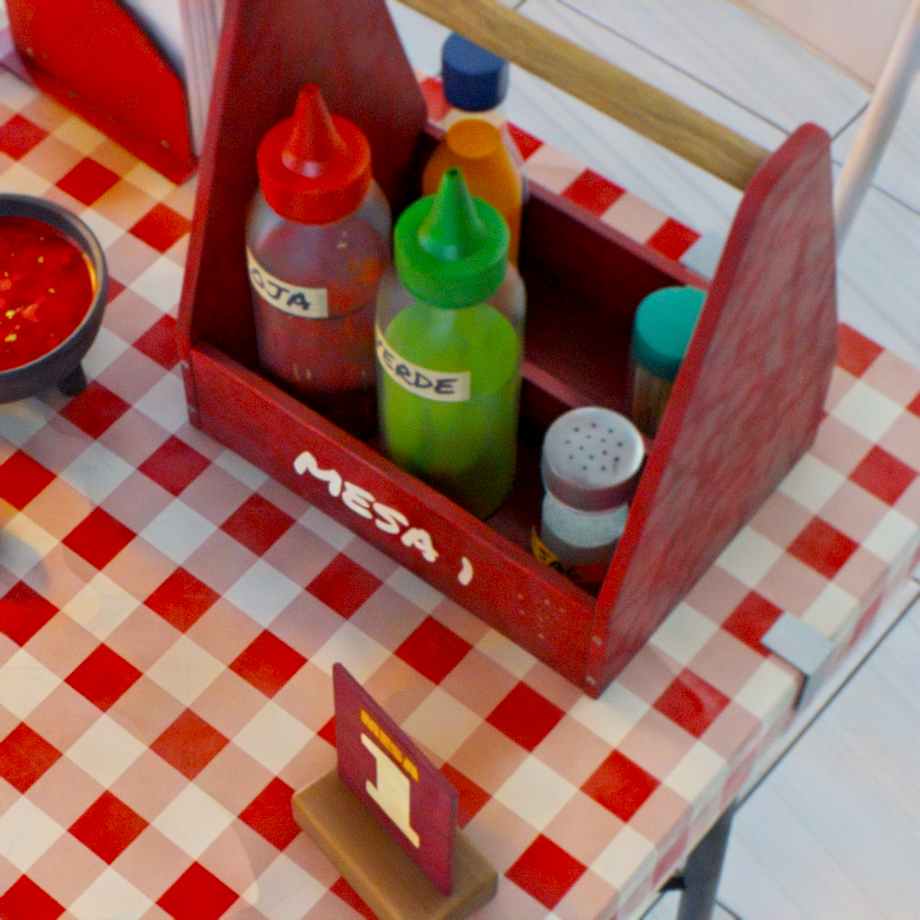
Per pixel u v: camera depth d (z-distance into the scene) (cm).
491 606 90.4
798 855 164.2
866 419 94.9
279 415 91.5
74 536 96.4
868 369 96.2
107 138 107.4
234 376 91.9
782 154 69.2
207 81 102.8
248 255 87.5
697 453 80.0
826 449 94.4
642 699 89.6
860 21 114.7
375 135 94.5
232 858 88.3
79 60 105.9
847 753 167.8
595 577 88.6
